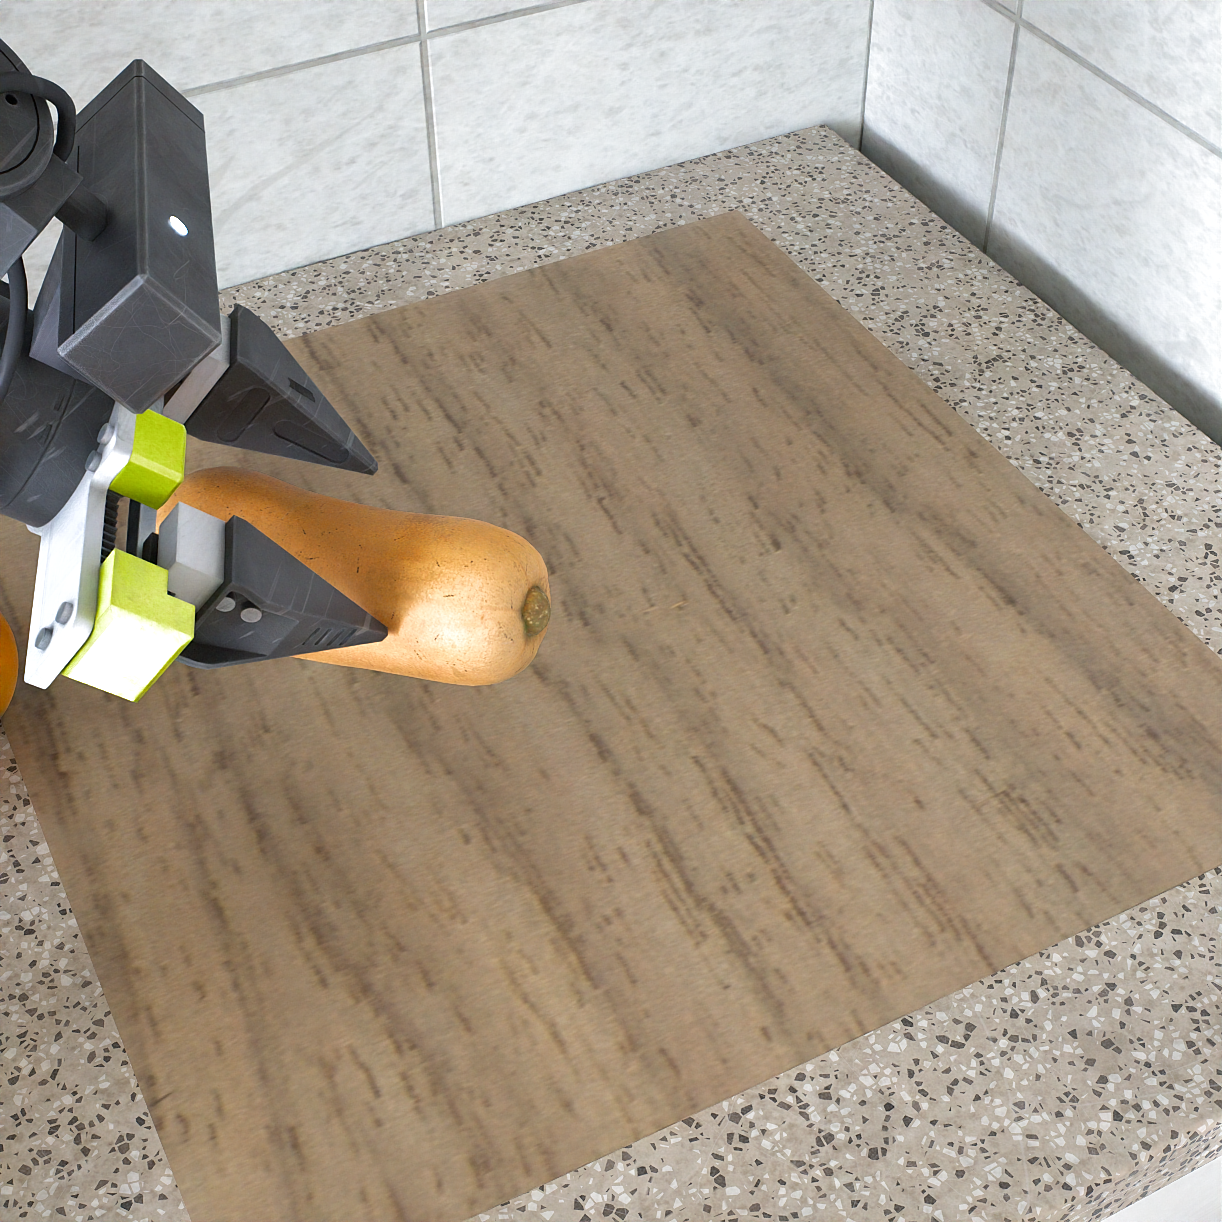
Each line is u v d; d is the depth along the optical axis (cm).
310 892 61.1
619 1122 54.7
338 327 84.9
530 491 76.1
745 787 64.3
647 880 61.3
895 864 61.7
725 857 62.0
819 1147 54.2
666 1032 57.0
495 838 62.7
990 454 77.5
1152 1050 56.4
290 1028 57.3
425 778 64.7
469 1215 52.6
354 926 60.1
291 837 62.9
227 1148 54.2
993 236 92.6
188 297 42.8
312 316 85.7
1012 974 58.5
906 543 73.5
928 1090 55.5
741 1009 57.6
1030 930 59.7
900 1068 56.1
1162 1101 55.1
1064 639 69.4
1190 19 75.0
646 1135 54.4
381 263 88.9
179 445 49.3
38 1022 57.6
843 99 98.4
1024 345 83.4
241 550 48.6
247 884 61.4
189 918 60.4
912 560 72.7
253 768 65.2
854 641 69.5
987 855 61.9
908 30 93.3
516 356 83.0
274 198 86.1
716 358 82.7
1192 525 74.2
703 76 93.2
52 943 59.8
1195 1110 54.8
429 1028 57.2
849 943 59.4
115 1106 55.4
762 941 59.5
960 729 66.1
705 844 62.4
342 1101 55.4
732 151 96.3
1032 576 72.0
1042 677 68.0
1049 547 73.2
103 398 48.9
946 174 94.6
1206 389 81.7
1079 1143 54.1
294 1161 53.9
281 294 87.1
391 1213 52.7
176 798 64.2
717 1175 53.5
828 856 62.0
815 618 70.4
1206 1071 55.8
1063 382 81.3
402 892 61.1
